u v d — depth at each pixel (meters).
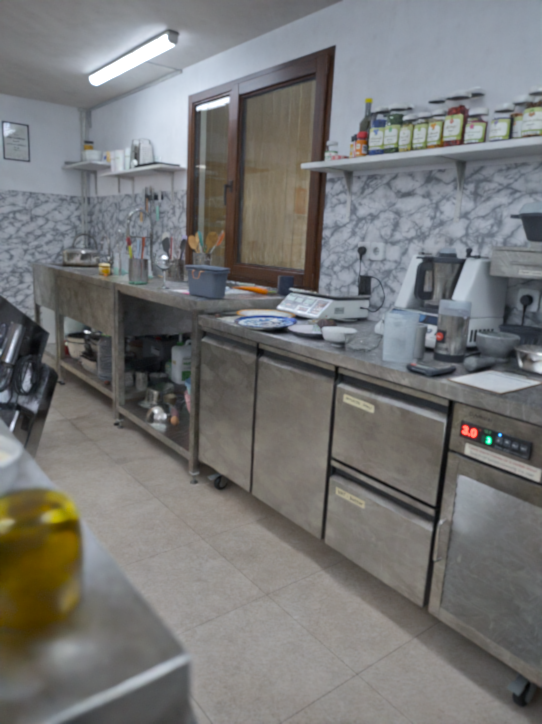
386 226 2.489
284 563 2.049
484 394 1.376
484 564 1.436
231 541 2.179
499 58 2.007
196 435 2.605
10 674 0.362
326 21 2.669
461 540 1.487
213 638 1.649
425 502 1.590
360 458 1.757
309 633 1.690
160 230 4.242
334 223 2.748
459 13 2.115
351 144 2.413
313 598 1.856
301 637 1.671
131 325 3.324
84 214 5.356
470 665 1.593
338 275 2.758
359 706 1.433
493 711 1.438
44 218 5.140
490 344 1.721
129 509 2.390
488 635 1.446
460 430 1.447
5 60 3.773
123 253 4.839
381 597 1.880
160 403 3.069
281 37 2.938
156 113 4.126
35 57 3.673
